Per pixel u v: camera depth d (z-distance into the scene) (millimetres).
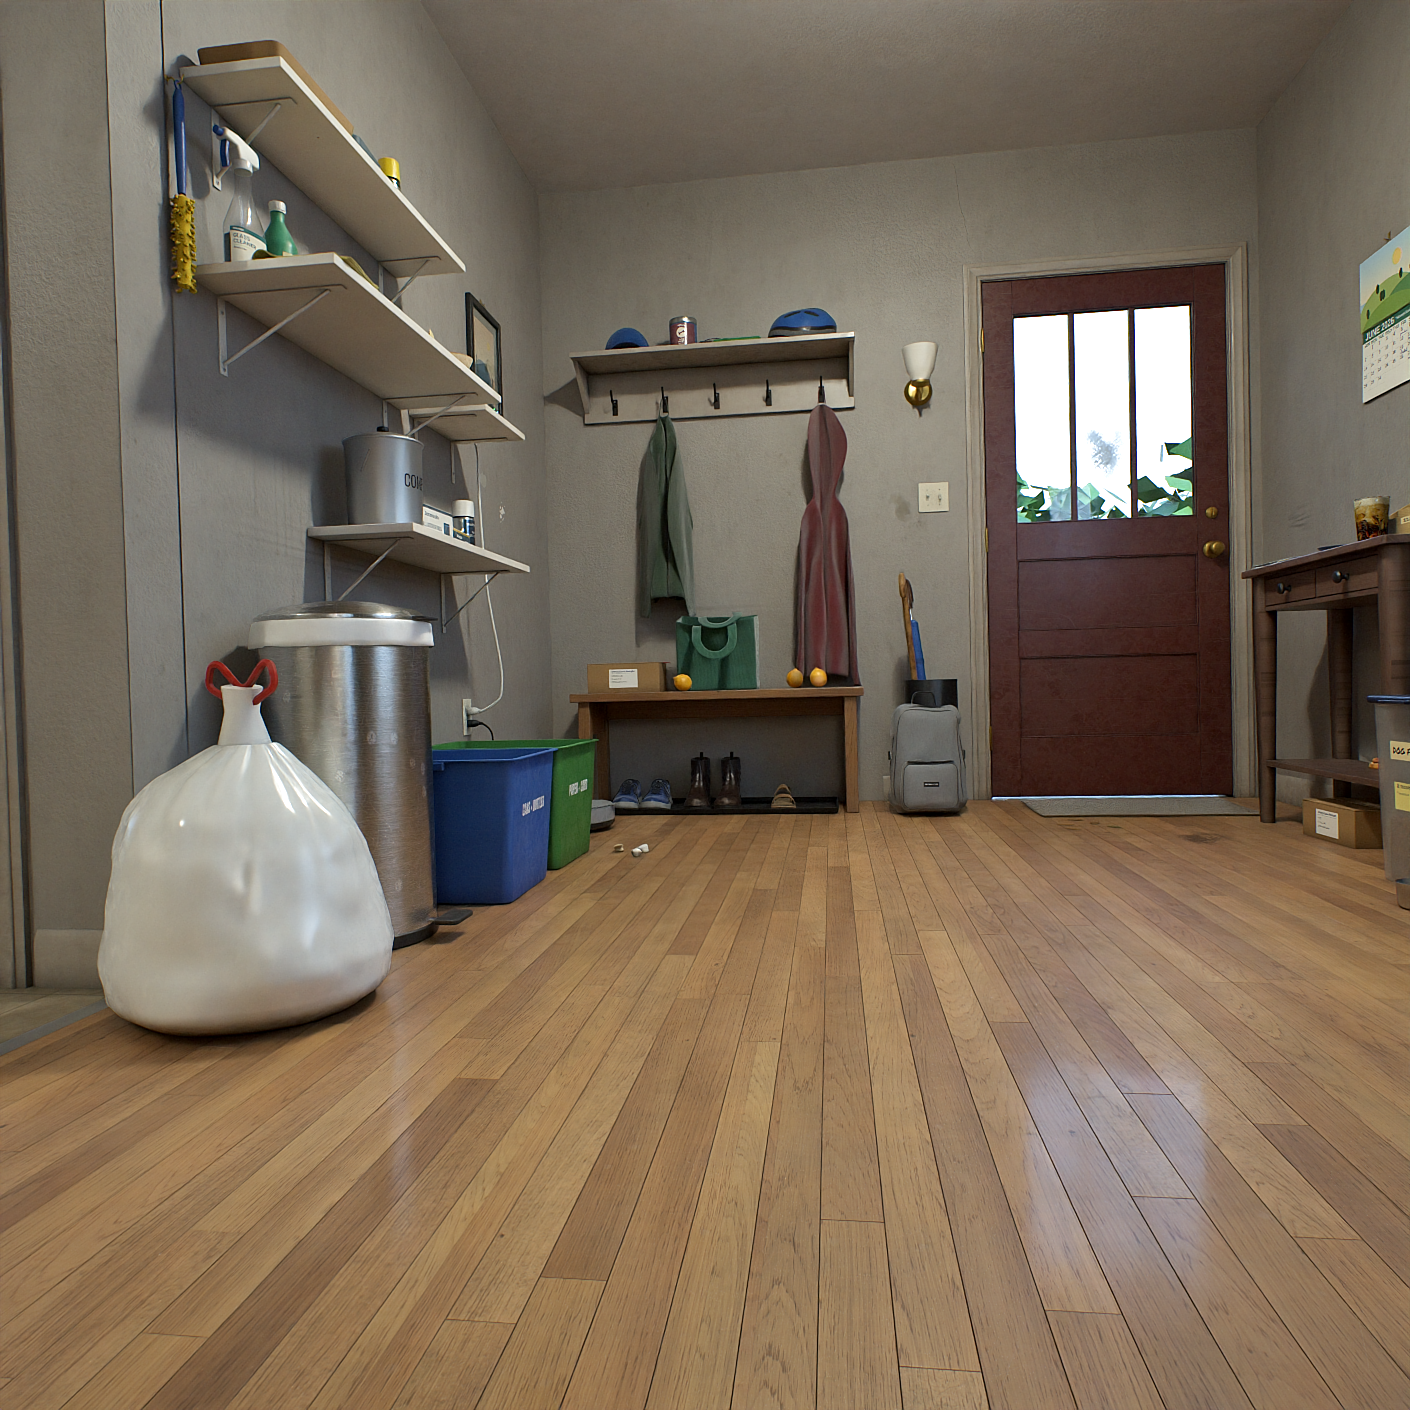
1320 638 3281
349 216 2324
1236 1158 971
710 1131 1059
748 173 3915
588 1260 826
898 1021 1384
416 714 1891
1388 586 2351
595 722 3832
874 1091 1150
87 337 1624
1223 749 3739
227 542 1900
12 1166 1020
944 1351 703
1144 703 3783
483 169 3398
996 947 1748
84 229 1620
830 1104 1118
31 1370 708
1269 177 3575
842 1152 1003
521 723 3673
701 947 1799
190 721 1778
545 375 4059
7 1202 947
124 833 1444
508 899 2199
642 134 3619
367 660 1805
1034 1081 1167
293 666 1782
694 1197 923
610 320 4017
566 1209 908
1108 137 3720
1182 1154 981
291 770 1503
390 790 1833
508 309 3633
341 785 1788
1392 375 2817
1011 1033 1325
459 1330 740
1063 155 3766
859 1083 1174
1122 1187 921
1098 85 3390
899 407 3870
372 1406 664
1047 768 3827
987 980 1559
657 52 3152
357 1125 1096
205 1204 933
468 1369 697
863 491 3896
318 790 1522
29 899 1662
